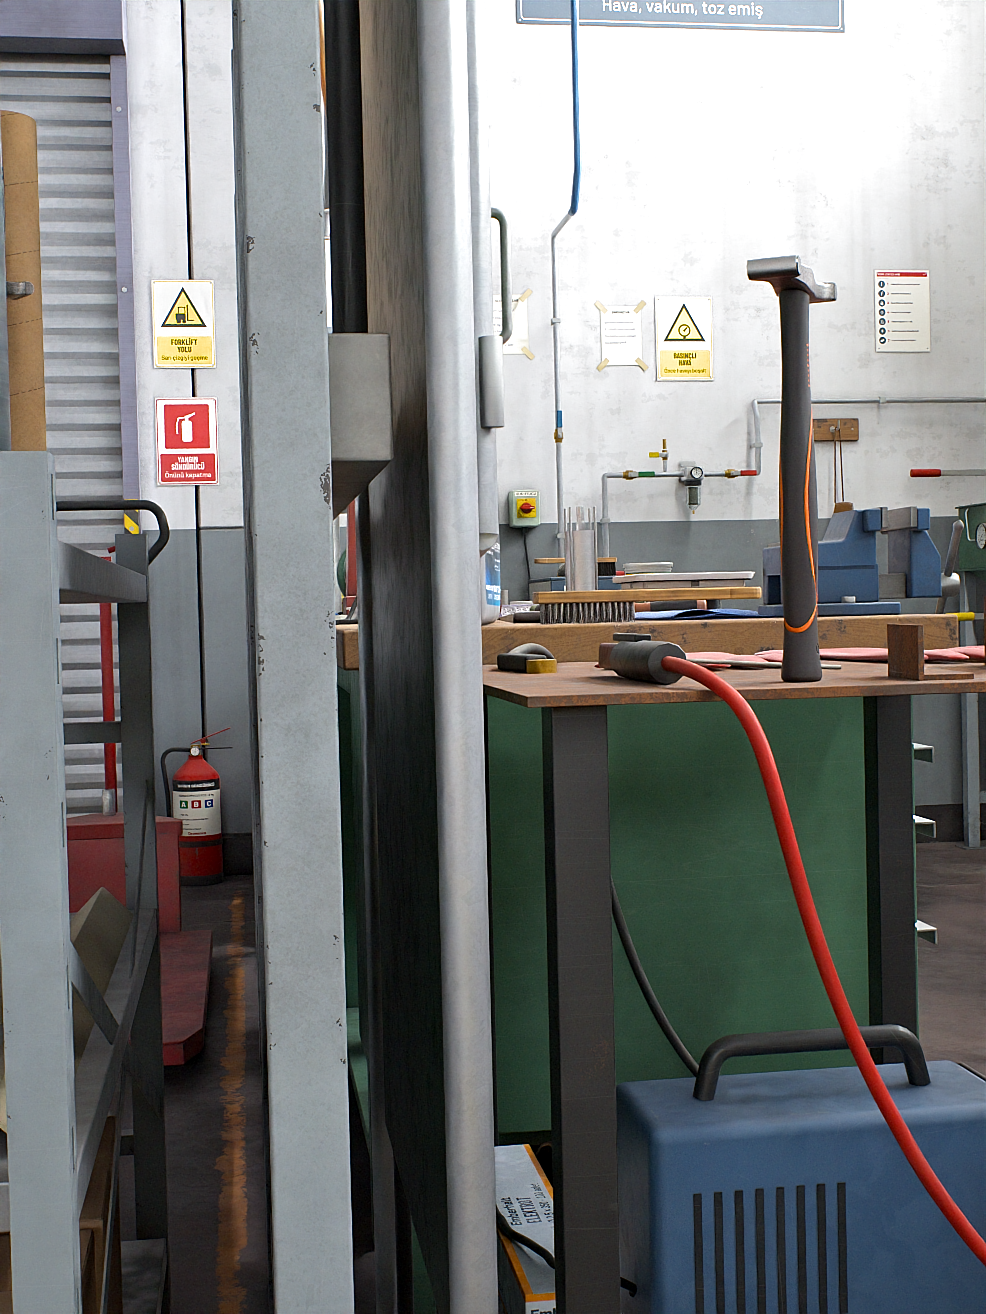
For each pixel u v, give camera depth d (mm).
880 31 6086
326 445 1054
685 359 6003
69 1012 1032
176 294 5731
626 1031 1956
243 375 2162
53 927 1006
